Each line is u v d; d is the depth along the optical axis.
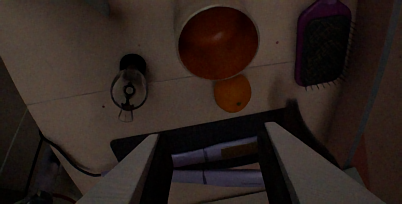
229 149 0.442
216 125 0.427
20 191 1.826
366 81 0.346
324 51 0.350
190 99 0.394
